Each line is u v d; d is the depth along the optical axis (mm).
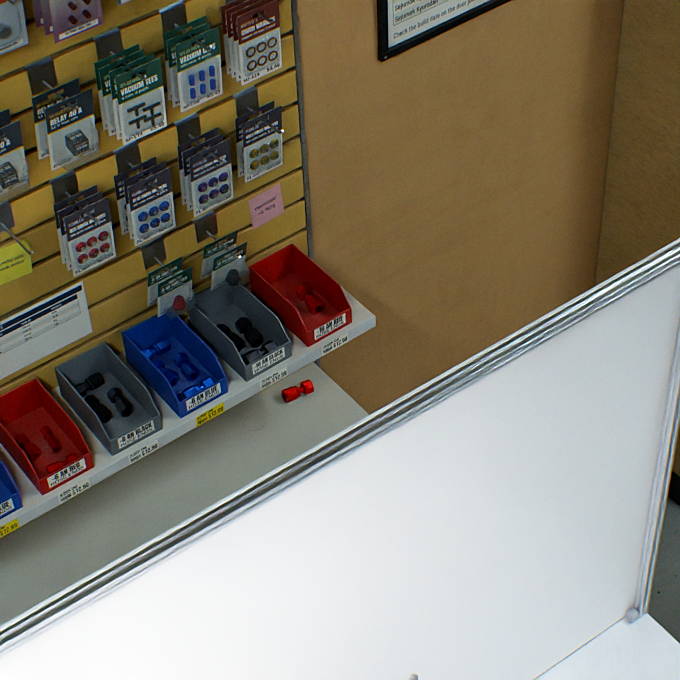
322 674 2286
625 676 2758
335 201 3132
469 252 3521
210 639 2051
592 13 3314
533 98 3351
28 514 2688
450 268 3510
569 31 3299
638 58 3401
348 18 2866
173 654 2018
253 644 2123
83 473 2740
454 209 3396
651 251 3679
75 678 1916
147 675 2009
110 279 2831
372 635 2311
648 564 2731
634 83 3451
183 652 2029
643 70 3406
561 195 3625
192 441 3193
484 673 2621
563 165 3562
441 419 2090
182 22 2597
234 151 2846
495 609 2510
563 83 3388
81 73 2528
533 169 3497
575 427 2329
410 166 3218
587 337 2201
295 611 2141
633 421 2432
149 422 2774
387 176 3190
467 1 3038
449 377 2033
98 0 2374
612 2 3336
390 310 3456
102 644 1910
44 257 2701
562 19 3261
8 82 2448
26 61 2447
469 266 3552
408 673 2452
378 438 1986
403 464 2096
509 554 2431
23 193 2609
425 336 3599
